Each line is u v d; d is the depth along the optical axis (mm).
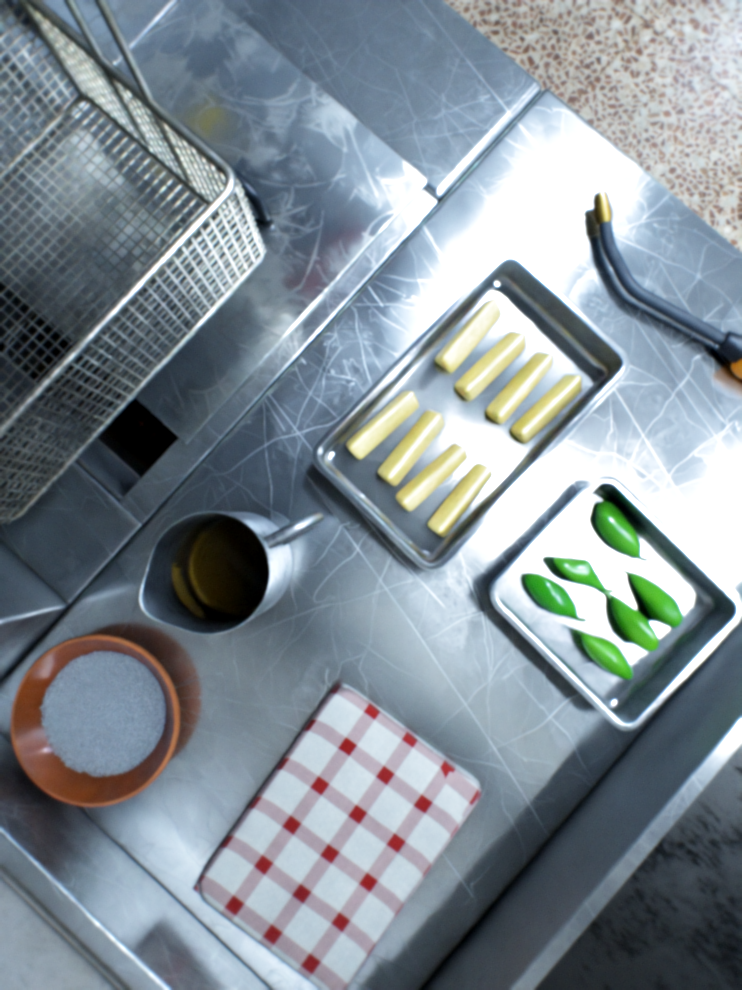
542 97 578
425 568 514
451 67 580
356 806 529
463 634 551
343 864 527
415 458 548
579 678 545
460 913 537
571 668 547
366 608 552
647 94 1492
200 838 541
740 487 558
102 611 553
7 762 524
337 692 537
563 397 540
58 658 525
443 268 570
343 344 566
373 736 533
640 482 558
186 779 544
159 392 560
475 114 578
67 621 552
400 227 572
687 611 549
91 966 456
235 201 411
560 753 545
